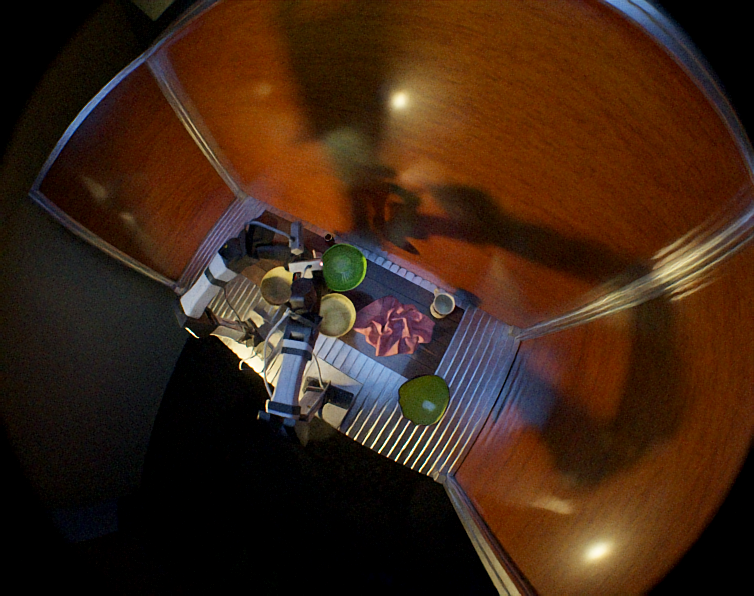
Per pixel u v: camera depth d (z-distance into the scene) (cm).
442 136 36.7
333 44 25.5
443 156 41.0
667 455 9.0
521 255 52.8
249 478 132.2
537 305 66.7
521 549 22.1
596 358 40.4
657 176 14.4
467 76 23.4
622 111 12.4
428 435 79.9
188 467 130.1
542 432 46.0
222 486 127.3
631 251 28.0
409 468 136.2
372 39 22.9
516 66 17.9
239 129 61.6
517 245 50.8
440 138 37.3
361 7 17.2
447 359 89.0
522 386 70.0
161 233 83.3
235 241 51.9
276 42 26.4
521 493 36.9
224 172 100.5
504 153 32.6
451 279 86.5
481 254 62.8
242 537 108.7
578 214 32.3
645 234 23.0
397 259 96.8
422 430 80.7
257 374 160.0
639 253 26.6
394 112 36.5
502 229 49.5
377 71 29.0
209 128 67.2
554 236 40.8
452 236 63.4
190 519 107.4
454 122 32.6
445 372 88.6
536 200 36.7
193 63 32.5
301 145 58.4
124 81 22.7
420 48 22.1
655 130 9.9
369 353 90.7
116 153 40.3
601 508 14.7
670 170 11.5
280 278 99.8
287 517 121.4
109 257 75.5
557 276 50.0
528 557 18.7
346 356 90.8
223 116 56.7
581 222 33.1
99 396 76.6
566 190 30.3
